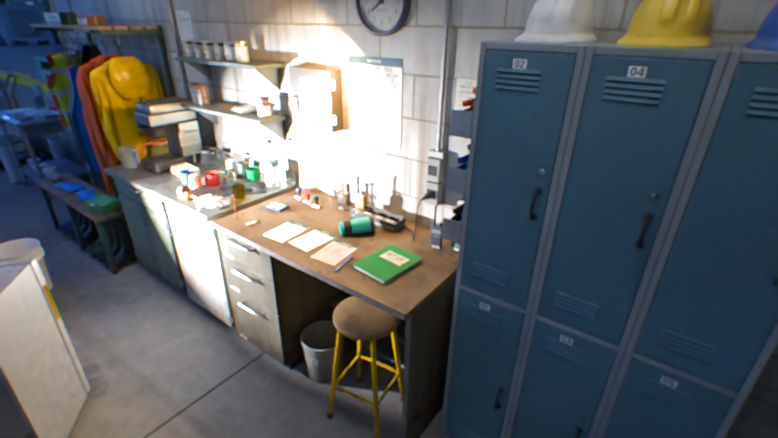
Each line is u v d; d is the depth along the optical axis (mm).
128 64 3023
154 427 2099
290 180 2740
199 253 2605
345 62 2146
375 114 2140
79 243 3648
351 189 2448
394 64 1967
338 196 2539
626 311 1260
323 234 2094
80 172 4817
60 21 3268
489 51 1236
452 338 1745
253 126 2811
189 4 2769
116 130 3140
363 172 2341
